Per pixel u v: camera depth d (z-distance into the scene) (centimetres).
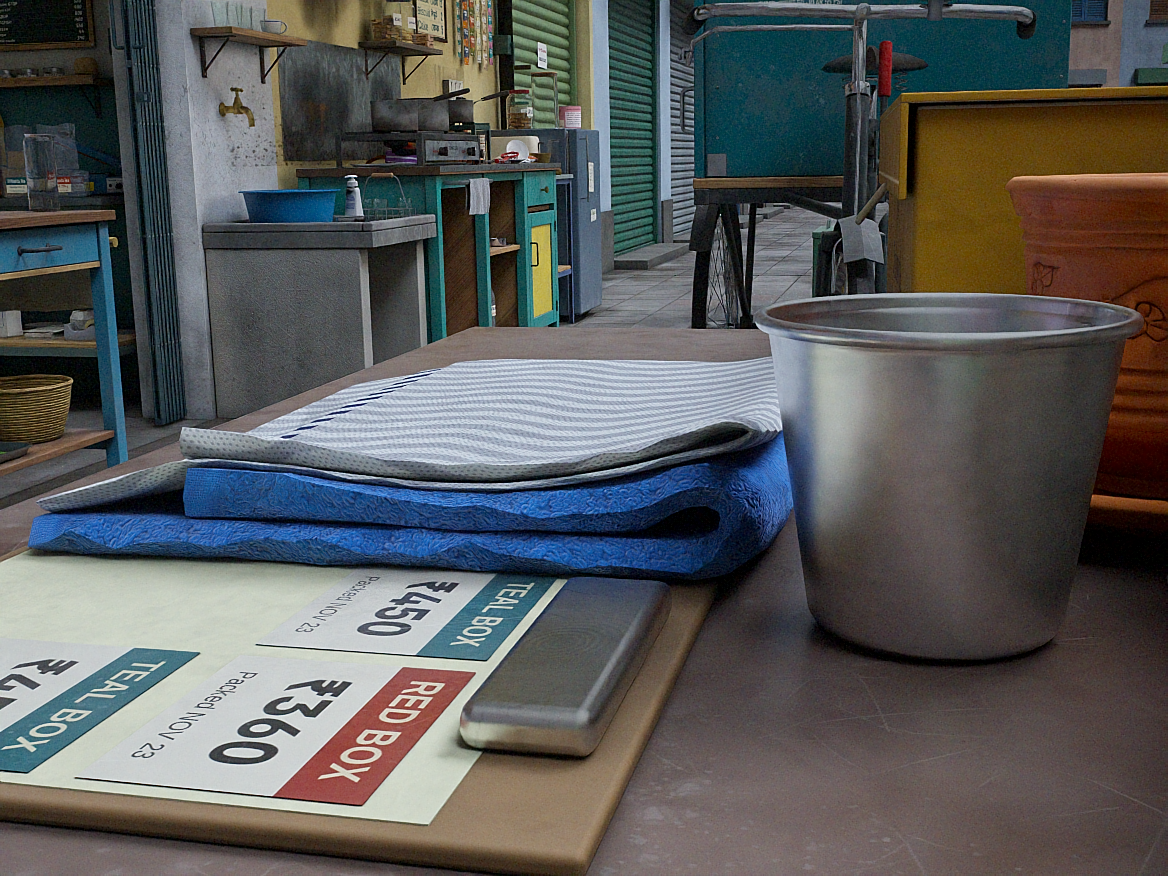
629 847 18.9
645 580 27.0
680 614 27.3
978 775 20.9
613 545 29.5
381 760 20.8
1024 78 296.7
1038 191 33.8
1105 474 35.3
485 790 19.9
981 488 24.0
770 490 30.5
